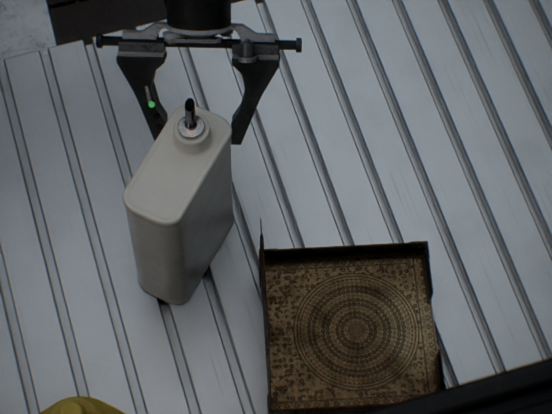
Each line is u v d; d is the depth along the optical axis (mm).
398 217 1378
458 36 1496
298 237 1378
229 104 1438
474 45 1476
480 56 1470
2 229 1368
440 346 1323
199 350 1309
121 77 1453
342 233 1382
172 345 1324
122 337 1328
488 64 1465
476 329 1322
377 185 1408
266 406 1284
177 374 1298
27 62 1461
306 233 1369
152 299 1334
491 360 1309
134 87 1215
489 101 1449
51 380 1294
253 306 1331
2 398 1285
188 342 1313
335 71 1465
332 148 1415
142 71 1210
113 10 2351
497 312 1331
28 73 1454
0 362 1302
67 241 1362
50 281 1343
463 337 1318
